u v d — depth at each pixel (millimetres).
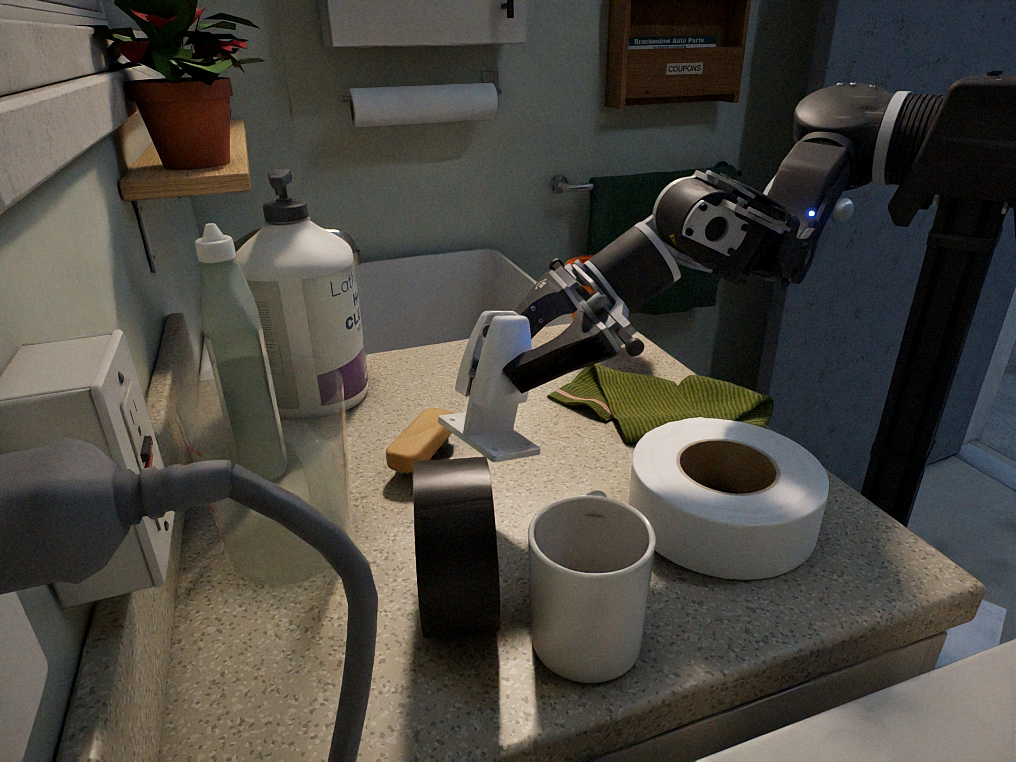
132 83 674
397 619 493
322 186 1389
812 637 473
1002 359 2232
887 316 1806
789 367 1715
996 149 687
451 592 418
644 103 1534
